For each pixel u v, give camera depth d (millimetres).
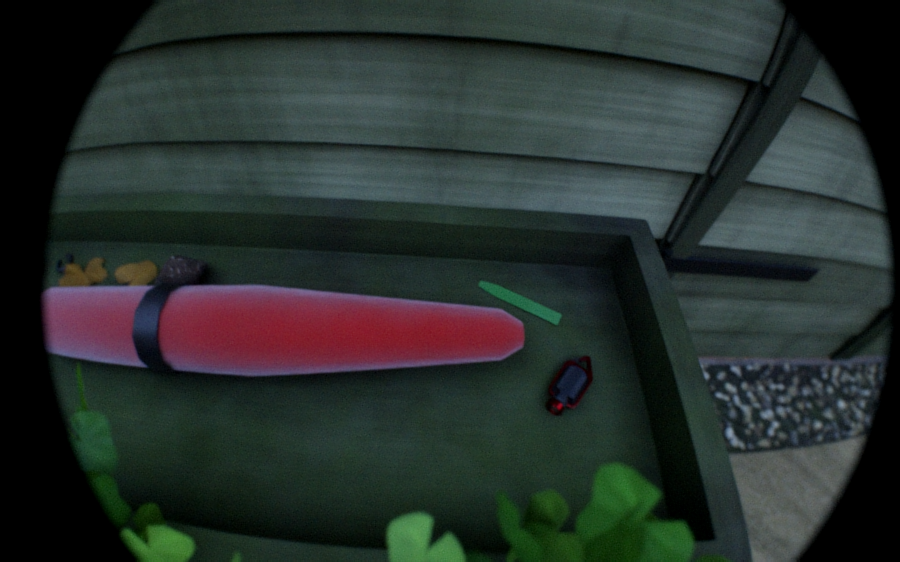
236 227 411
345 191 472
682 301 656
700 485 262
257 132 397
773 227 495
